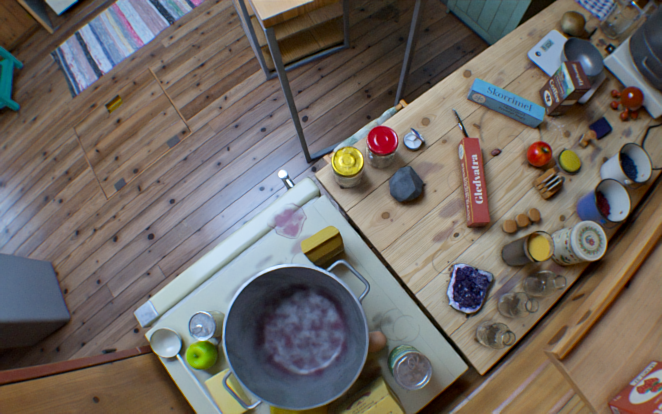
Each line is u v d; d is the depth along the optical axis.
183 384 0.721
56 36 2.072
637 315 0.316
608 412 0.292
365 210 0.867
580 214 0.838
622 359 0.305
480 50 1.916
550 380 0.563
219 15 2.028
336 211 0.816
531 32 1.002
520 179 0.878
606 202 0.823
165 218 1.701
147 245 1.667
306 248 0.665
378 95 1.845
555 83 0.854
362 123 1.804
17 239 1.689
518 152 0.897
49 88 1.950
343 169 0.793
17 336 1.318
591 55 0.913
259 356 0.707
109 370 0.581
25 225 1.710
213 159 1.775
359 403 0.622
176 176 1.757
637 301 0.320
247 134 1.805
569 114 0.925
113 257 1.654
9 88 1.834
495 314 0.795
